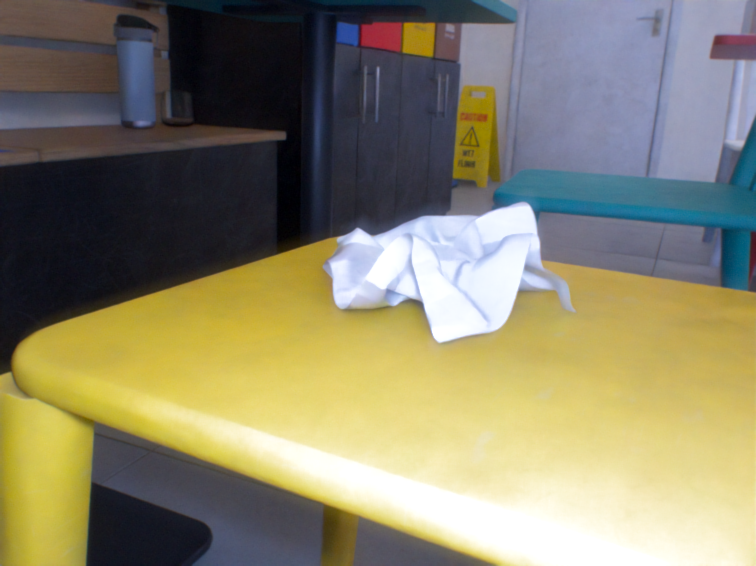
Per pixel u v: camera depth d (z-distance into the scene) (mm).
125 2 1853
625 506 255
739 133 3999
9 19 1465
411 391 344
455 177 4372
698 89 4031
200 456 309
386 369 369
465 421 315
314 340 406
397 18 1449
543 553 237
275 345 396
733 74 2749
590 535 237
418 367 374
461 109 4371
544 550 237
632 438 306
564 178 1252
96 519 898
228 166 1665
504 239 432
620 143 4274
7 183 1128
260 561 863
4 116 1578
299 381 350
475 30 4469
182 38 1979
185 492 1000
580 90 4297
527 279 502
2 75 1469
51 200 1212
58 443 376
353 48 2081
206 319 434
